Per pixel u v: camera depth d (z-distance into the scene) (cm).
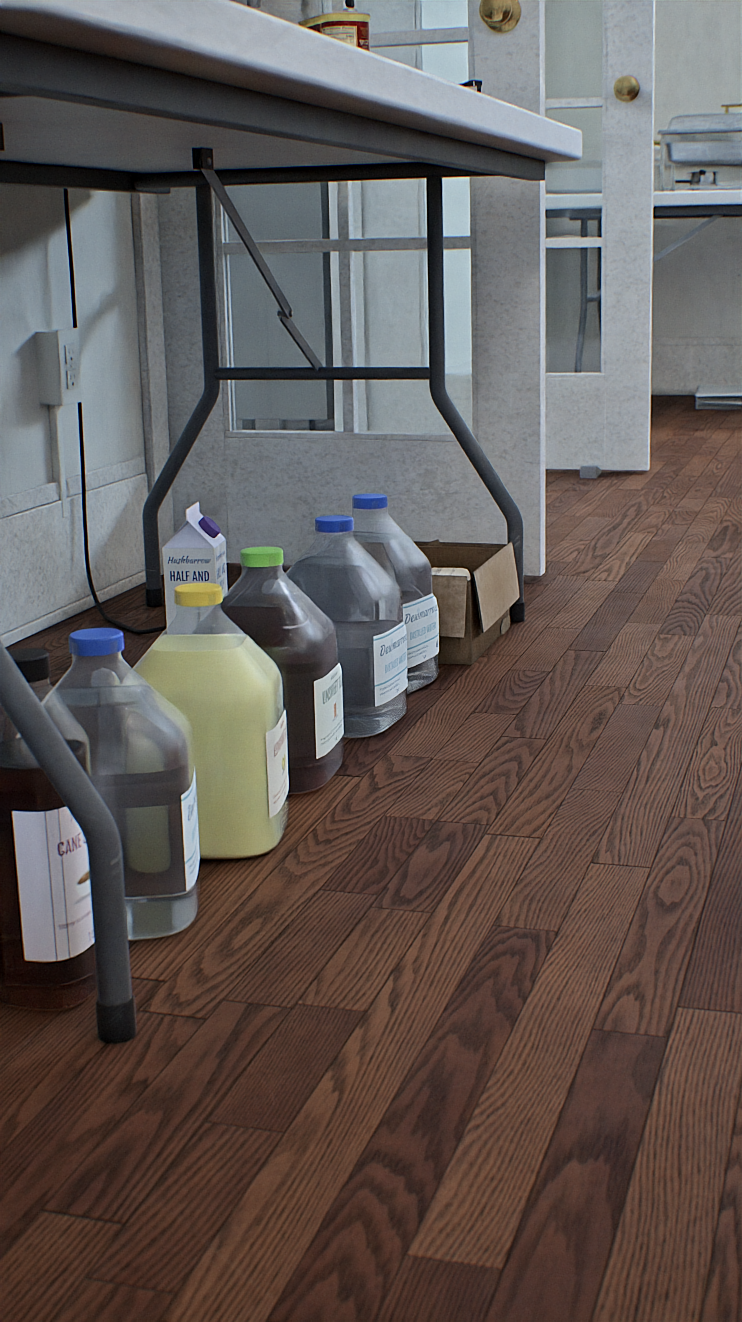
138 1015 124.7
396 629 196.4
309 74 129.7
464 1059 116.8
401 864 154.4
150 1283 91.7
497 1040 119.5
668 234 620.0
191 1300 90.1
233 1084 114.0
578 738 192.7
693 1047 117.7
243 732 152.6
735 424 524.6
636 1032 120.2
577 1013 123.4
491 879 150.2
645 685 215.2
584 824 163.9
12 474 246.9
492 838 160.7
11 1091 113.5
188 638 159.4
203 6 108.9
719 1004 124.2
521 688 215.1
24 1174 103.1
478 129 185.6
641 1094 111.3
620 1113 108.9
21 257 246.0
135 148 200.4
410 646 210.6
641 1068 114.8
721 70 600.3
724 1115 108.3
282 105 139.7
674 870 151.3
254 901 146.3
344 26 179.8
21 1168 103.7
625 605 263.3
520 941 136.6
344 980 130.0
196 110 122.3
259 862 155.7
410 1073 115.0
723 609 258.9
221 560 222.1
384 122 168.6
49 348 251.2
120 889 118.2
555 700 209.1
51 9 89.3
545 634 244.8
